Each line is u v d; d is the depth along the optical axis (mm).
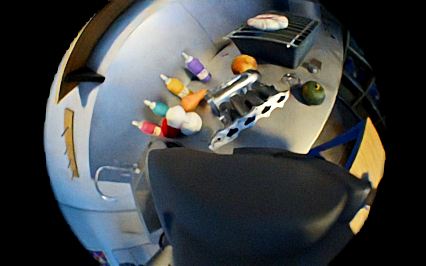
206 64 472
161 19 186
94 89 194
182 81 472
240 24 355
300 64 217
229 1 204
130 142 489
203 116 372
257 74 240
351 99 366
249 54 328
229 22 326
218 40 396
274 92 215
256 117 235
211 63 451
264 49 241
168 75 406
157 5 116
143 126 389
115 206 701
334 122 621
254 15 314
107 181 480
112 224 538
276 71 263
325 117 162
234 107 262
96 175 283
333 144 340
